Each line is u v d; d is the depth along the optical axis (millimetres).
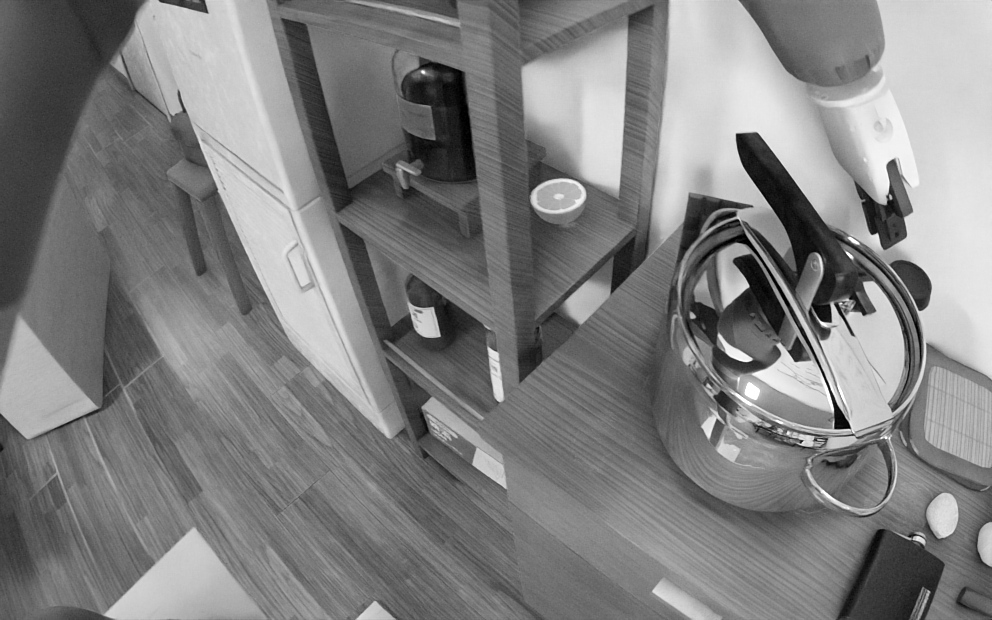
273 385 1641
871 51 331
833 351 374
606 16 511
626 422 549
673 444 467
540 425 554
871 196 423
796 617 400
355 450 1490
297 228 969
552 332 1123
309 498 1399
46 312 1378
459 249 793
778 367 385
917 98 442
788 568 432
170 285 1962
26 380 1331
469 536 1320
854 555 427
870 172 394
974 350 530
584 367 594
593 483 510
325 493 1408
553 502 586
